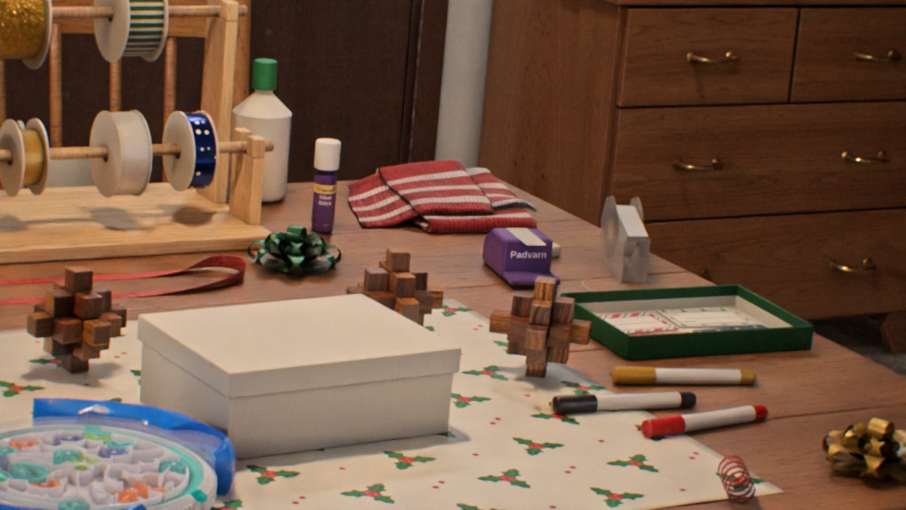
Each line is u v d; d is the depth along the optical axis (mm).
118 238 2278
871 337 4971
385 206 2500
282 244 2276
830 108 4607
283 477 1756
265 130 2476
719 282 4590
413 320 2037
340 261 2320
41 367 1944
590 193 4451
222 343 1818
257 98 2486
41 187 2253
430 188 2520
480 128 4788
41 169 2244
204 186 2334
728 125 4503
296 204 2514
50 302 1915
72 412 1763
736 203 4560
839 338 4944
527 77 4618
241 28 2963
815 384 2076
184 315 1877
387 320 1911
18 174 2235
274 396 1783
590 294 2212
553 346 2003
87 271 1920
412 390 1849
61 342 1904
